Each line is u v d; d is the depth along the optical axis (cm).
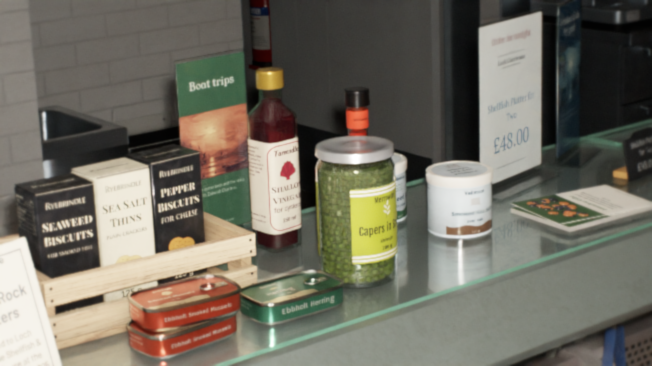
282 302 139.6
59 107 414.1
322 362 133.9
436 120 556.7
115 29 433.7
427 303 144.4
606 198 175.8
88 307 137.3
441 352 140.5
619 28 499.3
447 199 163.8
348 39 588.1
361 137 151.8
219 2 455.8
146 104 446.0
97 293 136.8
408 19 555.2
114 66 436.1
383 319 140.5
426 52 550.6
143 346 133.2
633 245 161.8
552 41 517.2
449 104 553.7
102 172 142.7
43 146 371.1
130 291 146.0
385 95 576.0
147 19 440.2
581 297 152.9
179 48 449.7
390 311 143.5
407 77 562.7
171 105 452.0
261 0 650.2
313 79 613.1
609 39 495.3
